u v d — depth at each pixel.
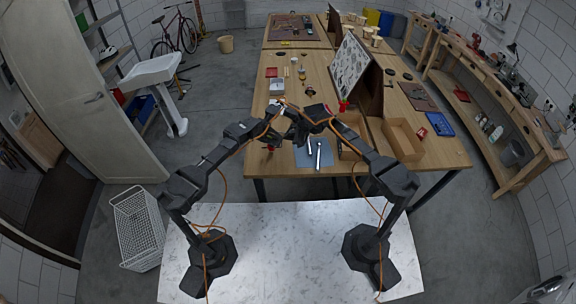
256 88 1.223
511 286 0.956
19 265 0.477
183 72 2.935
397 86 1.266
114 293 1.082
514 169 1.456
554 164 0.966
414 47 3.034
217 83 2.670
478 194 1.591
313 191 1.689
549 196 1.011
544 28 0.737
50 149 1.711
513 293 0.904
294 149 0.932
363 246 0.680
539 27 0.805
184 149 1.968
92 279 1.106
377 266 0.667
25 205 1.386
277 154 0.917
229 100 2.424
